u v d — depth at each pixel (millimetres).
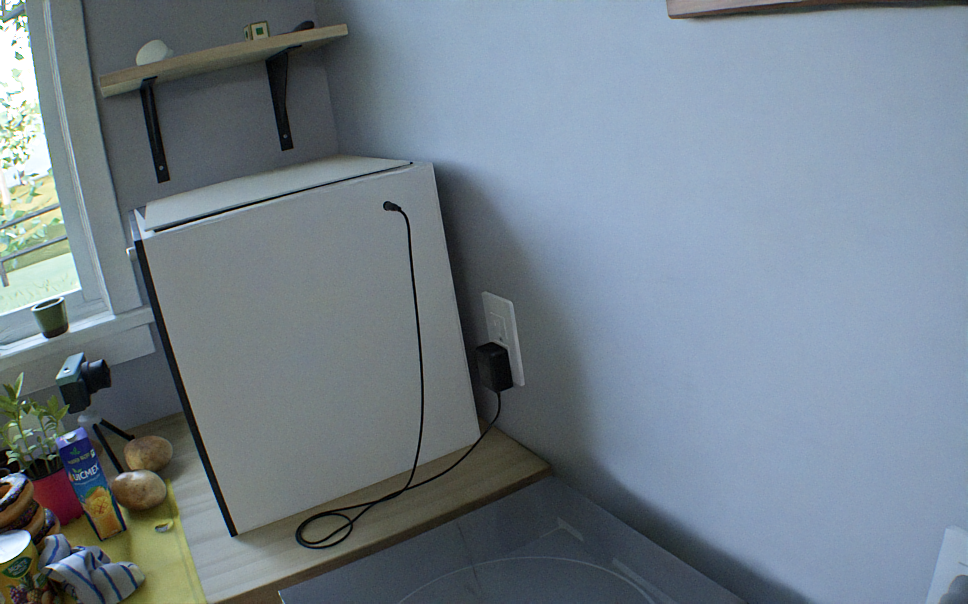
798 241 481
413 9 892
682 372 641
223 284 784
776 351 530
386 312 898
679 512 703
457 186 932
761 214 505
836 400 486
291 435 864
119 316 1134
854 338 458
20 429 870
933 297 390
